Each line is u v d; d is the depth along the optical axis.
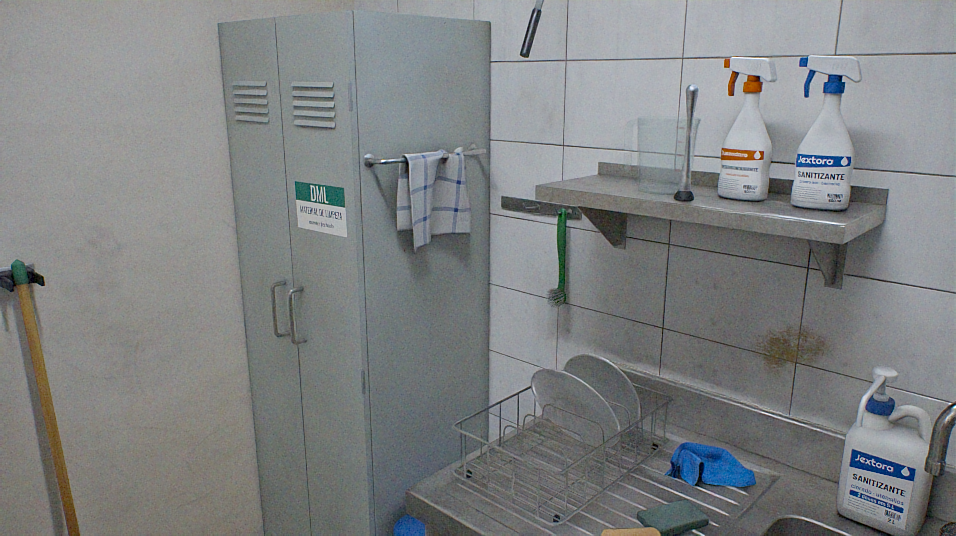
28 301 1.574
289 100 1.683
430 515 1.349
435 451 1.941
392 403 1.786
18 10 1.531
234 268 2.018
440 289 1.841
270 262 1.889
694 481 1.405
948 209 1.209
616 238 1.650
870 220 1.208
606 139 1.641
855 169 1.297
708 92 1.455
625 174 1.620
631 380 1.702
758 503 1.342
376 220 1.641
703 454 1.462
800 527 1.306
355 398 1.735
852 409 1.381
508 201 1.875
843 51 1.272
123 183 1.754
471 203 1.869
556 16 1.670
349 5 2.144
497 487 1.403
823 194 1.207
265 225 1.869
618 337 1.725
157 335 1.887
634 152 1.598
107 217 1.741
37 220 1.629
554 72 1.704
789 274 1.414
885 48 1.226
